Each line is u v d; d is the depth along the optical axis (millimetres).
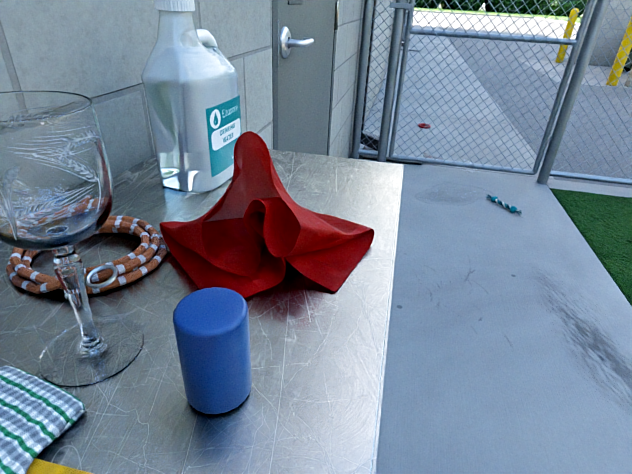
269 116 1172
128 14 539
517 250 2197
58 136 195
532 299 1834
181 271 377
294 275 381
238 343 232
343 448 237
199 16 715
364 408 261
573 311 1775
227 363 232
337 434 245
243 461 228
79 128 204
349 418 254
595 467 1173
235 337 228
